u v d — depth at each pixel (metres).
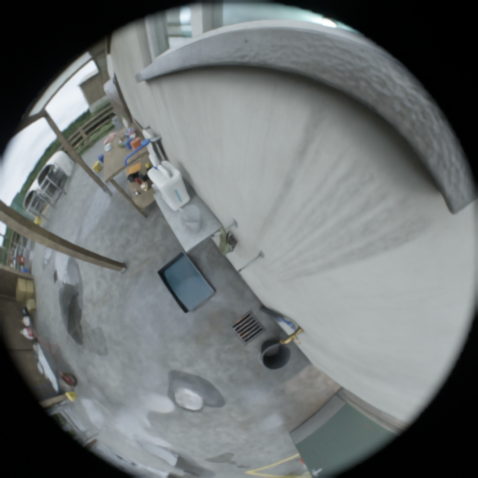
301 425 0.786
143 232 1.665
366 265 0.150
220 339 1.320
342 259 0.193
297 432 0.684
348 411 0.523
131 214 1.751
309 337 0.629
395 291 0.108
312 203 0.188
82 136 2.319
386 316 0.133
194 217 0.773
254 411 0.984
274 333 1.345
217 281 1.510
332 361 0.501
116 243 1.611
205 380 1.147
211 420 0.909
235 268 1.420
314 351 0.717
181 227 0.753
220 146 0.284
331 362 0.525
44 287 1.213
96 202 1.852
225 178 0.380
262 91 0.107
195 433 0.769
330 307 0.299
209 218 0.772
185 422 0.856
